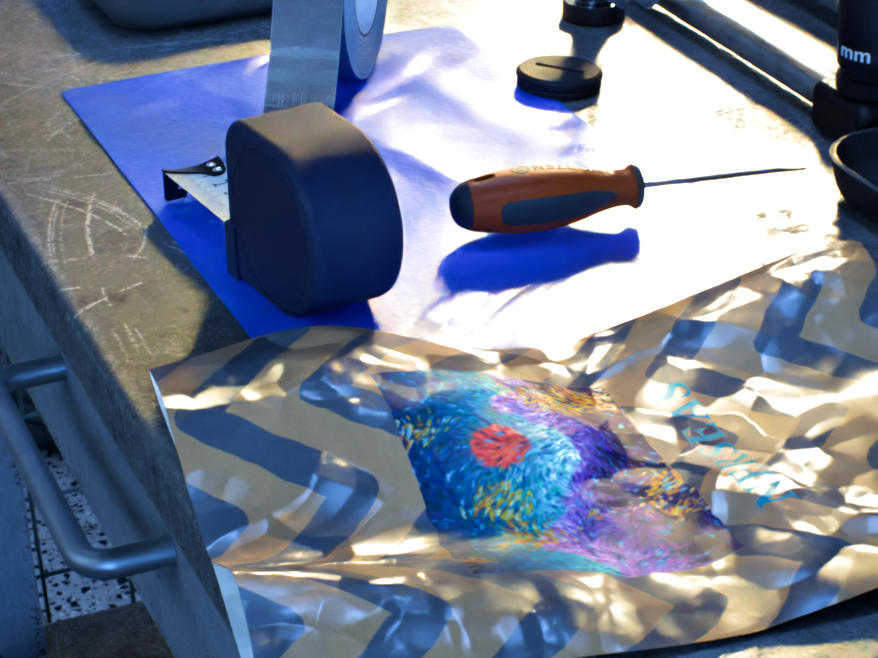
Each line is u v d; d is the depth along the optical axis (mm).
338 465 648
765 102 943
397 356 690
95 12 1071
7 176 882
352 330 704
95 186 870
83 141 915
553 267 792
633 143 901
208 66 992
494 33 1029
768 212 836
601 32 1028
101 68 996
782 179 866
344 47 930
